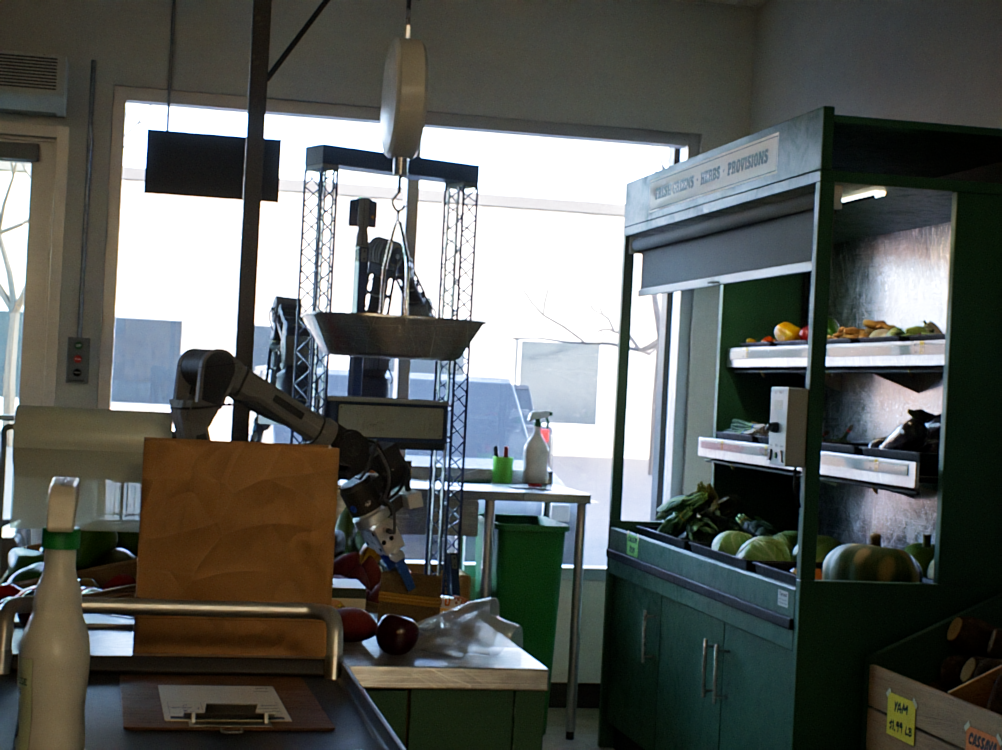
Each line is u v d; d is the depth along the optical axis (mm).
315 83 6618
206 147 6488
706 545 5514
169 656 2234
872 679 4267
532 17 6787
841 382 5861
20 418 2674
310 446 2607
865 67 5868
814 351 4341
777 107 6677
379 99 6668
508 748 2486
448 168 5547
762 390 6200
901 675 4136
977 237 4428
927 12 5418
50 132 6423
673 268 5709
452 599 2911
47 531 1561
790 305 6220
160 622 2459
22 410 2687
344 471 2779
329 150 5305
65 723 1534
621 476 6097
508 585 6188
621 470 6097
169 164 6461
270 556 2491
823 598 4348
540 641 6220
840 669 4358
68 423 2685
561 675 6819
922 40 5442
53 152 6472
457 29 6728
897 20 5634
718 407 6168
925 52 5416
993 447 4439
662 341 8849
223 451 2472
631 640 5838
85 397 6451
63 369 6435
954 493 4418
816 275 4342
